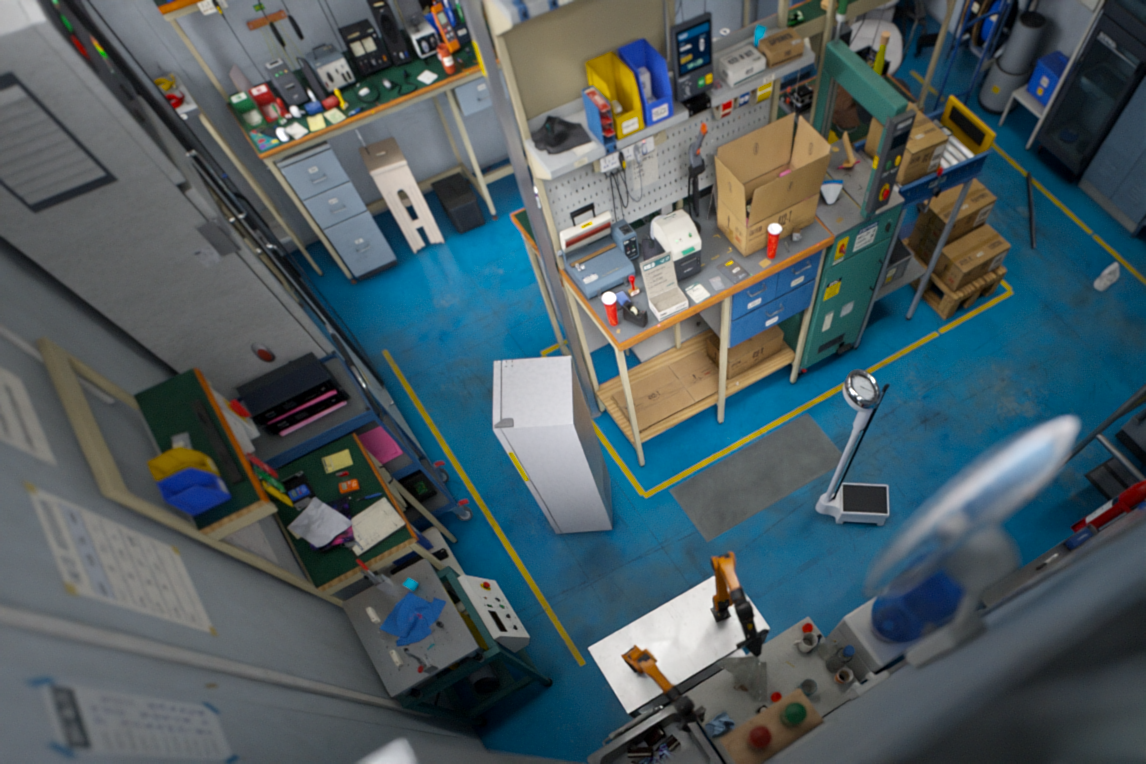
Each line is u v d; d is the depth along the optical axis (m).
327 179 2.712
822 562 2.750
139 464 1.395
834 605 2.691
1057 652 0.336
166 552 1.282
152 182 1.438
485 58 1.496
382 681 1.936
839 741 0.590
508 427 1.939
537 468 2.195
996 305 3.176
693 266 2.092
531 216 1.912
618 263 2.074
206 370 1.876
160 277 1.606
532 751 2.500
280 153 2.539
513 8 1.323
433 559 1.998
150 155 1.397
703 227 2.193
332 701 1.556
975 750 0.320
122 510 1.233
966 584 0.714
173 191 1.473
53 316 1.441
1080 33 3.225
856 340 3.029
